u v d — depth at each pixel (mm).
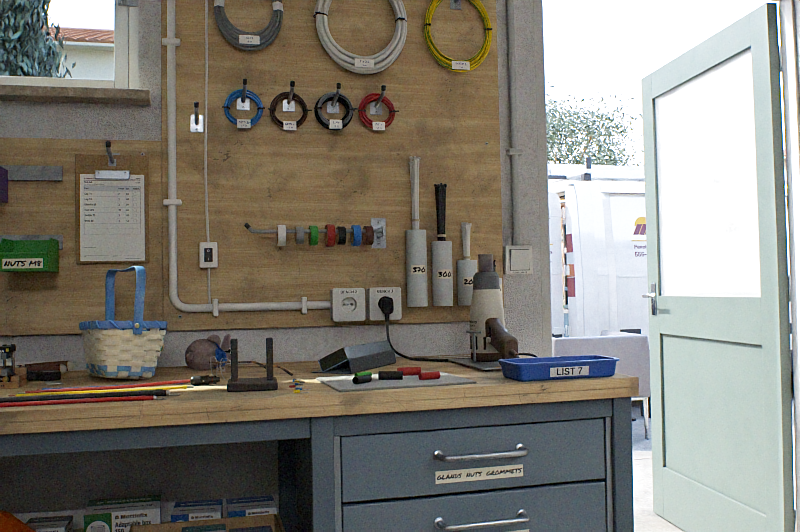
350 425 1331
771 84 2610
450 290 2001
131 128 1879
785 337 2588
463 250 2038
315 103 1979
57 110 1837
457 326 2075
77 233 1813
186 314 1881
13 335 1781
